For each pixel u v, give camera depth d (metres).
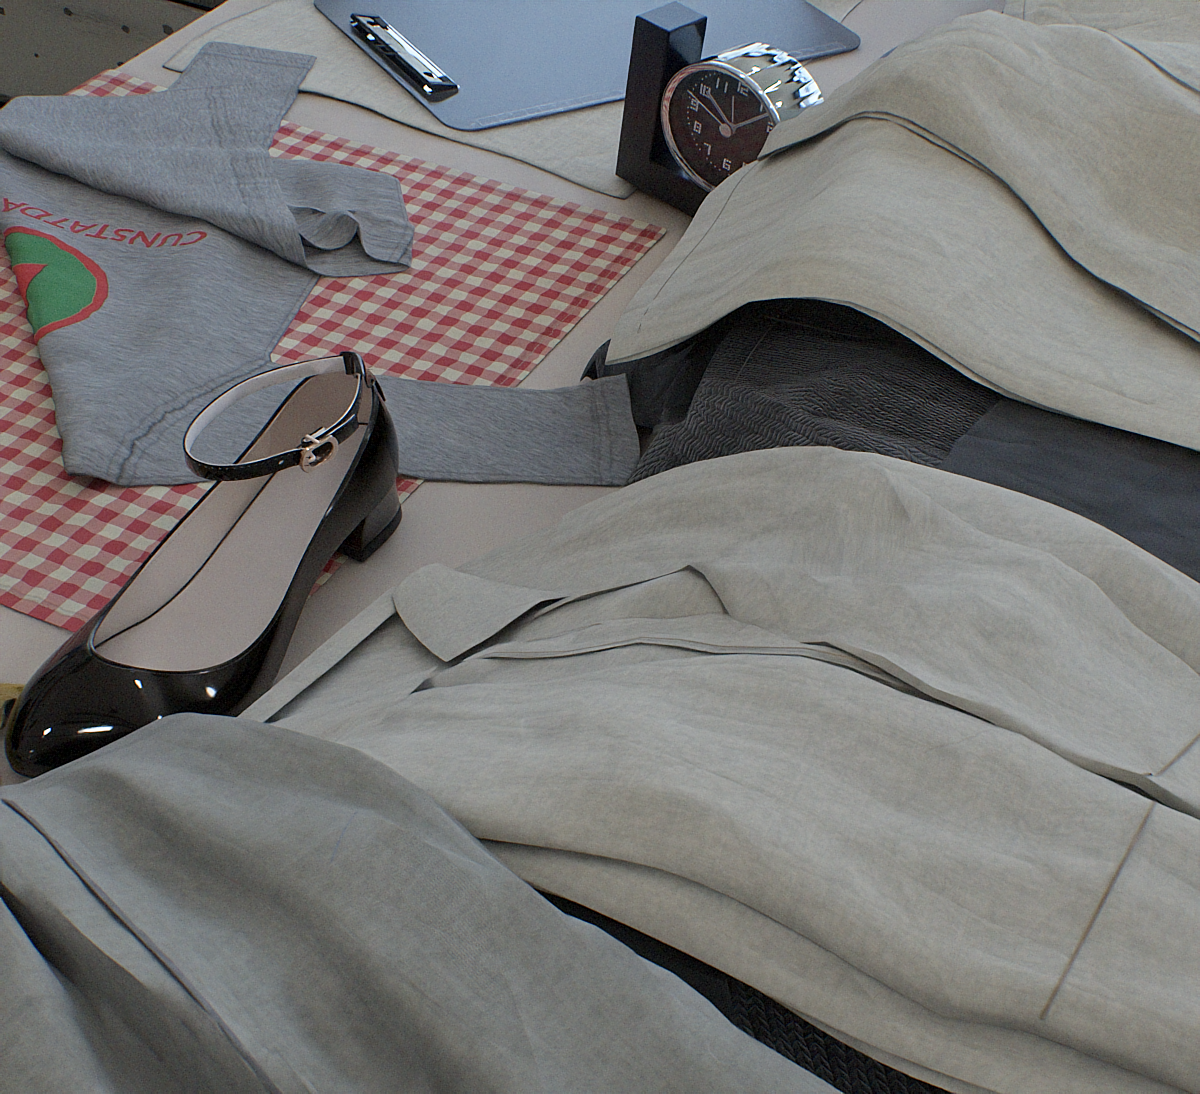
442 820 0.494
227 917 0.469
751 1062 0.444
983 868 0.490
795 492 0.675
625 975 0.453
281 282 1.020
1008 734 0.536
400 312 1.009
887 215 0.778
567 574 0.720
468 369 0.972
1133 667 0.598
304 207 1.064
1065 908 0.484
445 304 1.016
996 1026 0.467
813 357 0.797
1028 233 0.799
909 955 0.468
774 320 0.830
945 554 0.628
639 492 0.737
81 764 0.540
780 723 0.543
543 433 0.932
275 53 1.226
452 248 1.060
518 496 0.897
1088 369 0.741
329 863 0.470
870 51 1.277
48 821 0.482
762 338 0.821
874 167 0.812
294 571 0.806
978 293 0.760
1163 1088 0.459
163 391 0.925
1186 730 0.576
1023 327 0.758
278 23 1.262
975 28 0.856
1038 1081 0.461
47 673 0.745
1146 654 0.604
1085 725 0.560
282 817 0.490
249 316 0.991
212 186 1.066
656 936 0.488
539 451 0.921
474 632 0.682
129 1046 0.431
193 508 0.801
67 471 0.875
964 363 0.737
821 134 0.914
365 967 0.447
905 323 0.742
